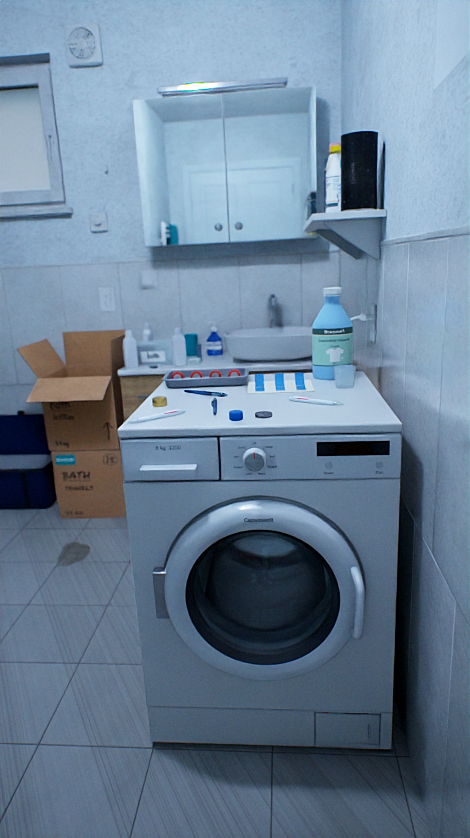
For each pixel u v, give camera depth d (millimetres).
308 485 1195
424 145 1107
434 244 1035
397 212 1374
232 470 1196
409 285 1243
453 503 955
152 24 2489
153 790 1305
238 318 2797
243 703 1359
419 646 1232
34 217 2755
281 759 1368
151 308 2820
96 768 1369
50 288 2837
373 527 1208
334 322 1523
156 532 1256
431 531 1104
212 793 1290
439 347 1018
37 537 2576
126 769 1362
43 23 2525
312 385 1501
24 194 2801
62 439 2640
